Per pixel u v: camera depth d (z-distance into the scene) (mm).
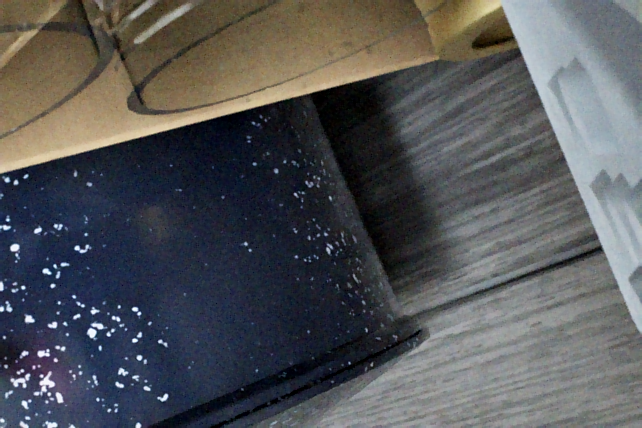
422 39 355
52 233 335
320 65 333
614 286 490
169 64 308
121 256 341
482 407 566
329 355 371
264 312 361
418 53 353
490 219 527
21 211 333
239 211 367
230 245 361
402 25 352
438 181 543
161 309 343
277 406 347
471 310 553
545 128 491
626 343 494
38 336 329
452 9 312
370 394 623
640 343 488
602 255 490
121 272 340
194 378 343
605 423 514
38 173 336
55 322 331
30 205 334
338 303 386
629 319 489
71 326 332
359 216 435
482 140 517
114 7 303
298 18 333
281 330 364
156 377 338
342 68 337
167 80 306
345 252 402
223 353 349
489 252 533
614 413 509
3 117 281
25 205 334
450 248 550
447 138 532
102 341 334
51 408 328
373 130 564
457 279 552
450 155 533
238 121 379
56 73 290
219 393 345
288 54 328
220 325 351
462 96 519
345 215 415
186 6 314
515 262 523
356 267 406
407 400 603
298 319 369
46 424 327
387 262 583
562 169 491
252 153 379
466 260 544
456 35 315
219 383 346
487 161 519
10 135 281
